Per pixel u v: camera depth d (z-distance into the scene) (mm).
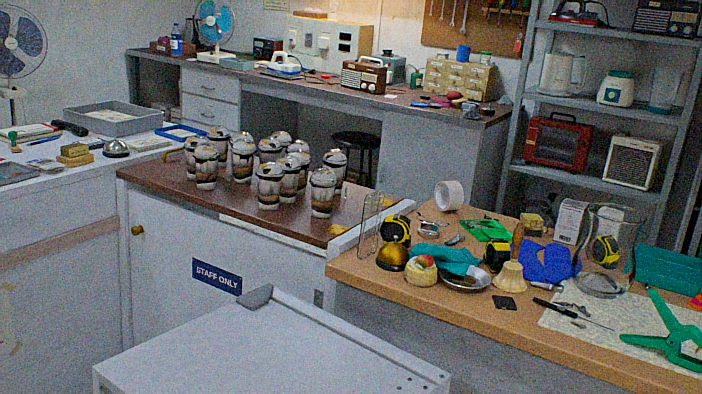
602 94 3134
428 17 3907
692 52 3219
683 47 3235
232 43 4807
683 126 2904
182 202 2224
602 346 1278
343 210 1815
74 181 1869
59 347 1976
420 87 3954
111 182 1989
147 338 2134
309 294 1693
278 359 1186
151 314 2089
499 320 1344
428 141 3380
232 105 4083
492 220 1881
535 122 3363
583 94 3383
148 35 4605
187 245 1907
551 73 3228
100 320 2092
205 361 1161
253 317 1317
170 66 4856
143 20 4534
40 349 1917
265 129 4332
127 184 1992
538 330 1319
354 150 4458
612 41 3403
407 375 1173
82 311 2018
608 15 3382
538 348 1285
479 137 3222
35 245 1792
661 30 2907
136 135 2286
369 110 3553
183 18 4848
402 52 4074
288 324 1303
